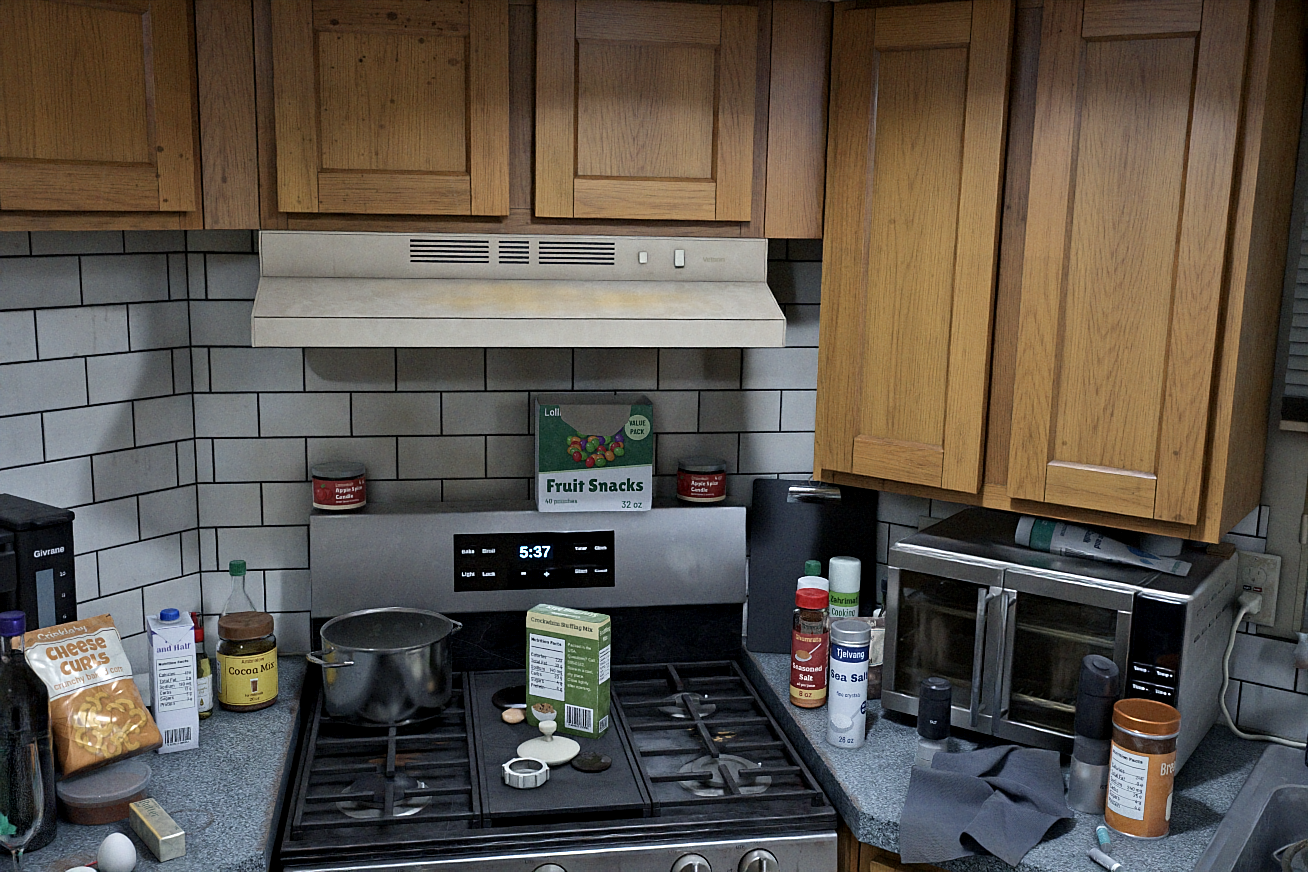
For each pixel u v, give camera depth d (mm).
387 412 2294
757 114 2013
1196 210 1738
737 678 2293
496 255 1959
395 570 2235
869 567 2401
